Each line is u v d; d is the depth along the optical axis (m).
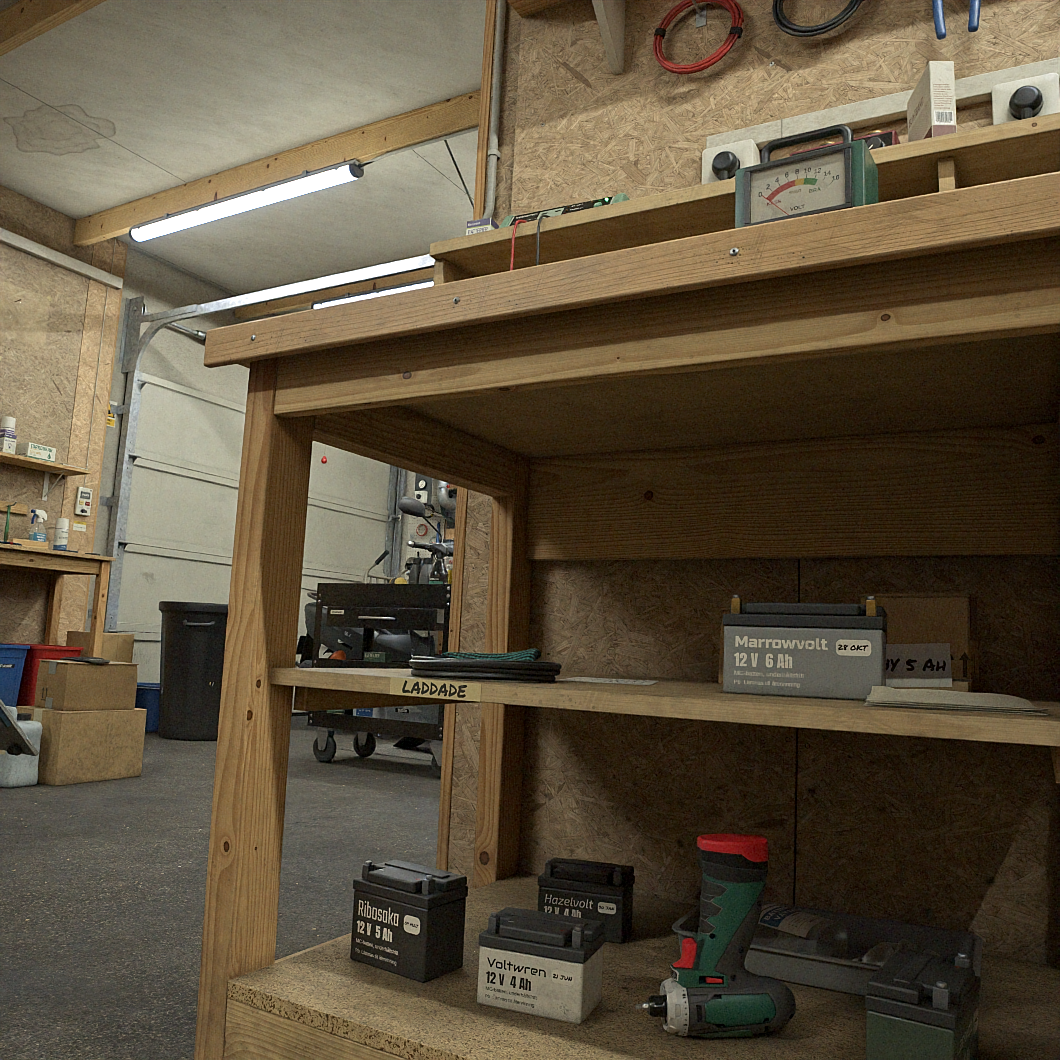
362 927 1.020
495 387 0.877
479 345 0.893
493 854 1.419
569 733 1.466
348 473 6.794
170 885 1.943
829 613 0.866
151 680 5.236
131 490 5.148
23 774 2.997
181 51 3.393
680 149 1.494
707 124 1.476
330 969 0.991
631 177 1.533
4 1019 1.223
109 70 3.522
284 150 4.086
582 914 1.145
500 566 1.485
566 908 1.152
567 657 1.486
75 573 4.589
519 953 0.906
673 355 0.788
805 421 1.213
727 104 1.463
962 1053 0.720
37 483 4.641
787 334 0.740
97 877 1.968
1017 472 1.168
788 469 1.318
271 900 1.000
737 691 0.890
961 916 1.155
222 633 4.631
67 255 4.809
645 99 1.541
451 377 0.904
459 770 1.558
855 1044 0.850
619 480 1.450
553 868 1.192
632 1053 0.816
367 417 1.167
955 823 1.174
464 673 0.921
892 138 1.142
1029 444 1.165
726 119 1.460
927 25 1.318
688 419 1.233
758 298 0.757
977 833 1.159
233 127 3.910
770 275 0.713
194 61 3.452
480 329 0.895
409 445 1.244
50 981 1.370
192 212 4.335
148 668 5.220
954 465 1.207
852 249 0.679
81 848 2.217
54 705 3.172
